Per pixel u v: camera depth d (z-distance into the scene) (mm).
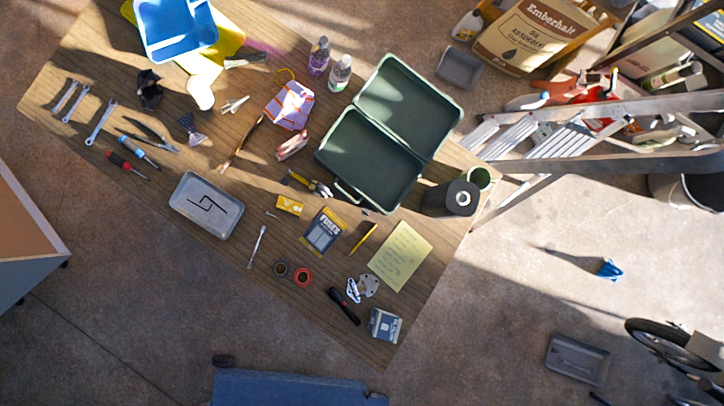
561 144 1503
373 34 2234
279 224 1295
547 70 2221
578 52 1924
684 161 978
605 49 2063
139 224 2152
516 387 2095
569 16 1715
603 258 2146
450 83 2214
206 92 1149
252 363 2100
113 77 1329
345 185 1305
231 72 1331
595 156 1198
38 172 2171
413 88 1313
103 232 2148
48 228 1967
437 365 2102
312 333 2112
